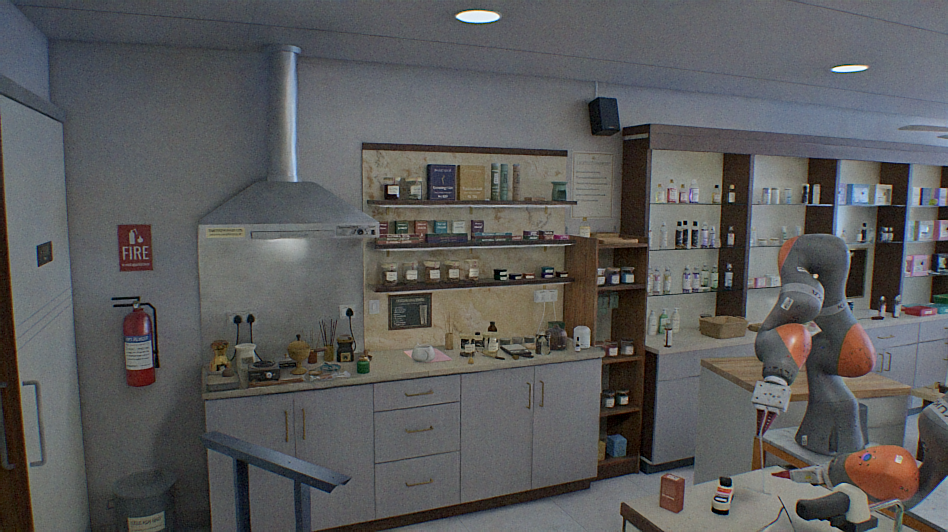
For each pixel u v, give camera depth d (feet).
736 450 10.229
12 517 7.222
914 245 18.216
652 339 13.881
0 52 7.194
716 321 14.624
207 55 10.467
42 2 7.688
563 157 13.263
